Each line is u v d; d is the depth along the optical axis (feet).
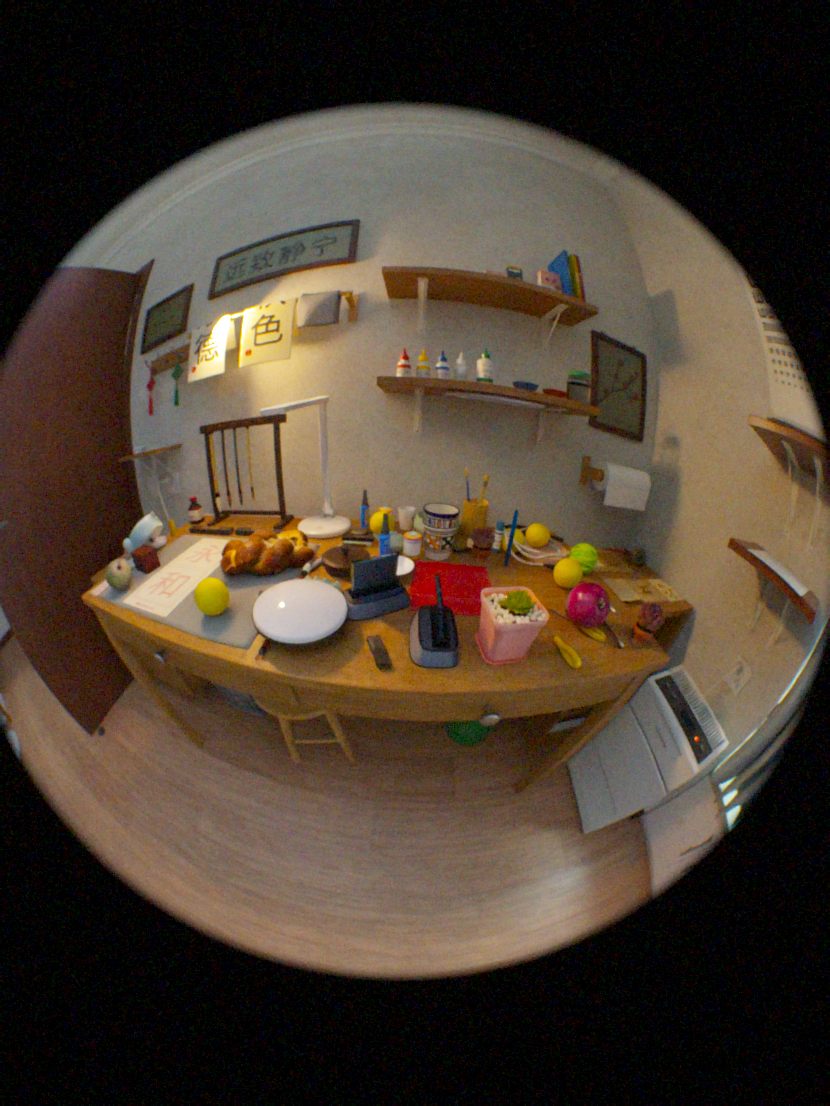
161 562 1.753
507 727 2.911
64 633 1.445
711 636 1.241
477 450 2.518
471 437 2.471
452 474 2.635
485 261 1.641
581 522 2.731
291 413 2.452
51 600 1.296
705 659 1.241
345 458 2.629
